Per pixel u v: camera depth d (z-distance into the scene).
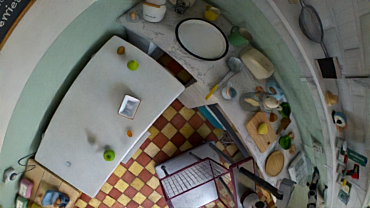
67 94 0.634
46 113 0.716
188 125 1.501
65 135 0.771
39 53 0.282
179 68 1.130
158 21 0.390
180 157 1.571
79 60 0.548
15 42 0.142
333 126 0.254
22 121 0.548
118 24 0.435
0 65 0.174
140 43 0.645
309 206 0.585
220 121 1.114
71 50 0.418
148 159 1.723
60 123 0.726
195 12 0.319
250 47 0.412
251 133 0.761
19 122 0.529
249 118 0.722
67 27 0.249
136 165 1.760
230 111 0.709
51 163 0.862
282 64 0.355
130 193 1.974
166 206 2.115
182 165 1.625
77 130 0.763
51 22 0.169
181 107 1.385
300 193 1.330
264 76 0.483
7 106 0.369
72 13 0.183
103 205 2.062
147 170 1.805
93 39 0.450
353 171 0.271
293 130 0.720
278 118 0.690
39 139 0.862
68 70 0.554
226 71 0.564
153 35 0.457
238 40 0.370
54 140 0.780
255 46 0.394
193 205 1.502
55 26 0.202
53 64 0.415
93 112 0.714
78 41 0.388
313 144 0.611
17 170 0.813
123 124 0.767
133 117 0.717
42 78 0.437
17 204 0.993
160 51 0.893
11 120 0.459
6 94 0.313
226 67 0.548
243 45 0.424
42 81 0.455
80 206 2.052
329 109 0.214
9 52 0.160
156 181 1.891
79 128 0.758
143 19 0.381
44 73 0.419
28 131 0.666
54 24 0.188
